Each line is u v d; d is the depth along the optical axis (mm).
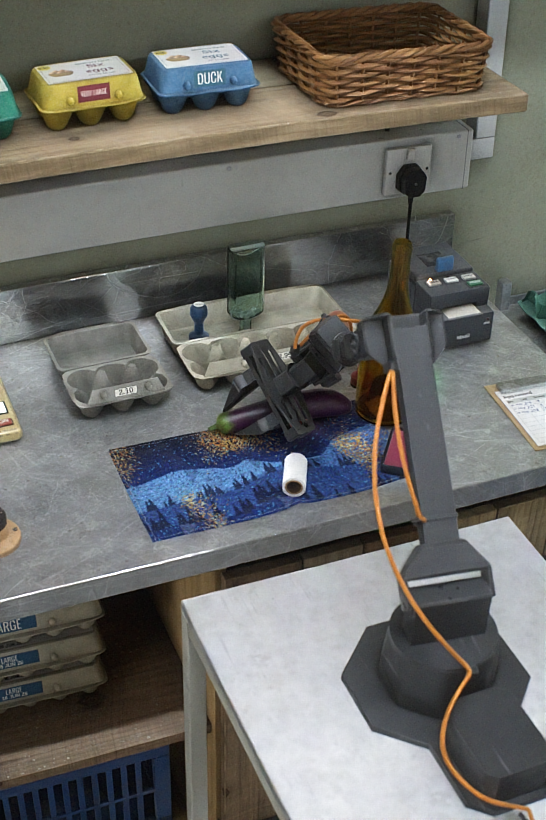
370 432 1910
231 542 1716
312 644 1507
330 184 2117
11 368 2051
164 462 1855
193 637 1547
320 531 1761
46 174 1701
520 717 1346
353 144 2095
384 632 1513
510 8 2149
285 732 1395
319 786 1334
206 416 1954
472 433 1933
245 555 1731
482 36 1902
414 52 1833
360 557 1637
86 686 1991
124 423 1934
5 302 2067
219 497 1793
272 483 1821
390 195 2164
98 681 1998
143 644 2123
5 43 1852
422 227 2308
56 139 1740
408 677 1389
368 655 1482
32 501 1776
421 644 1396
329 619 1543
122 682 2051
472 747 1312
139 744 1946
